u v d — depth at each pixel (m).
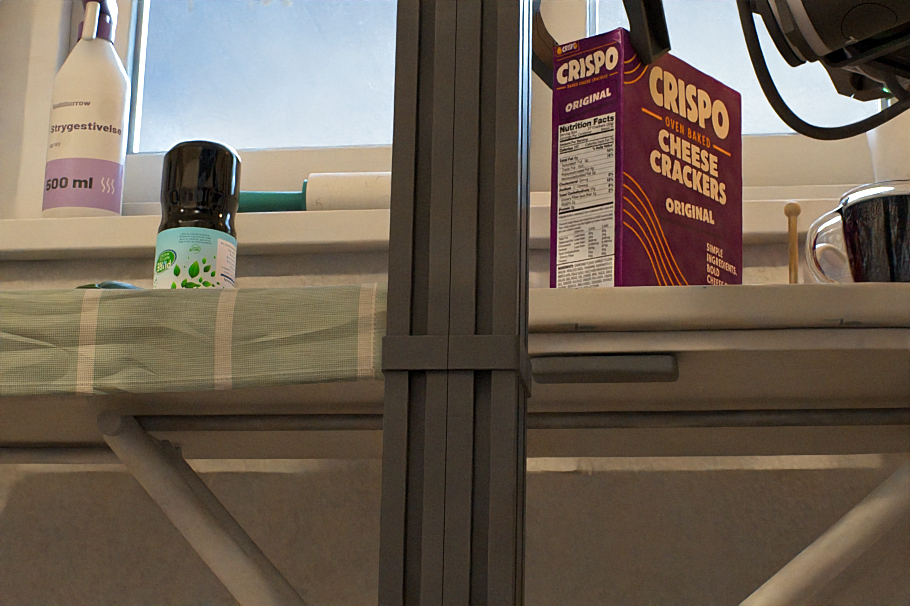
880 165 1.642
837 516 1.563
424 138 0.944
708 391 1.305
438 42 0.946
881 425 1.403
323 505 1.631
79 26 1.803
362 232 1.657
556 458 1.611
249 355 1.211
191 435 1.498
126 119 1.784
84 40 1.794
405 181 0.930
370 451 1.543
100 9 1.801
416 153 0.941
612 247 1.321
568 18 1.838
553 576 1.586
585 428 1.344
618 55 1.355
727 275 1.418
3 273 1.731
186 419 1.384
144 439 1.367
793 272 1.377
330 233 1.661
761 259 1.628
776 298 1.184
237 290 1.238
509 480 0.885
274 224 1.671
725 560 1.568
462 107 0.936
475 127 0.932
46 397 1.319
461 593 0.875
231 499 1.645
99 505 1.661
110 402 1.386
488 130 0.940
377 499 1.625
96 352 1.230
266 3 1.904
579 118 1.364
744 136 1.782
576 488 1.602
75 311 1.240
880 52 0.955
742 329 1.196
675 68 1.406
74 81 1.774
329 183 1.704
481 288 0.920
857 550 1.232
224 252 1.553
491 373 0.909
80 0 1.924
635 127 1.350
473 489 0.895
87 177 1.749
